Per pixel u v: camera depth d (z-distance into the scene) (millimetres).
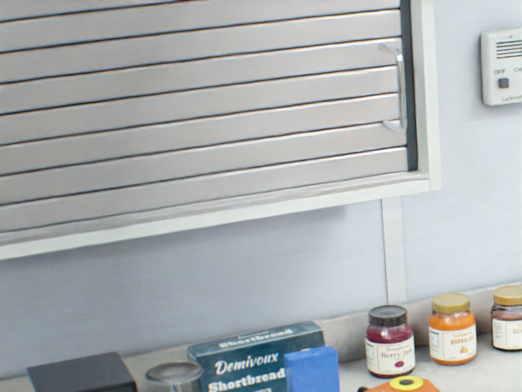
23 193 1605
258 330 2029
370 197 1788
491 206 2159
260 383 1927
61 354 1893
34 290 1850
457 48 2055
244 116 1713
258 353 1913
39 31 1561
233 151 1719
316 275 2050
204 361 1873
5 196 1595
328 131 1773
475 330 2087
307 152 1766
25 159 1595
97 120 1625
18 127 1581
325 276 2057
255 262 1997
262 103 1719
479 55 2076
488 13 2063
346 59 1756
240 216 1710
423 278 2137
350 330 2084
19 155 1590
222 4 1659
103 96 1620
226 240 1967
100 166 1642
